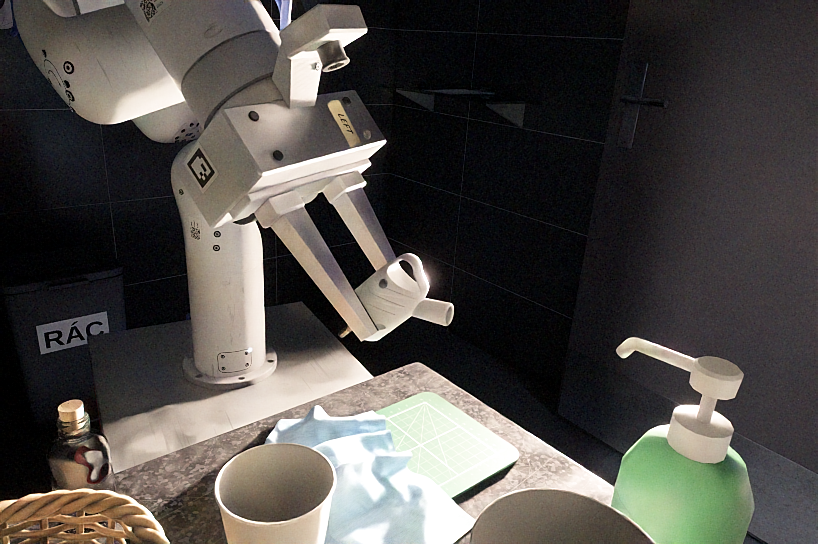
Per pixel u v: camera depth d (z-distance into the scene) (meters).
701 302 1.532
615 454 1.837
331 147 0.366
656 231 1.596
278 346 0.878
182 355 0.837
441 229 2.467
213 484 0.487
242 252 0.724
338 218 2.564
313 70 0.358
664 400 1.664
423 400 0.615
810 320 1.339
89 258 1.741
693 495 0.321
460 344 2.453
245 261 0.731
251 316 0.763
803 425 1.390
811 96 1.263
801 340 1.361
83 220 1.910
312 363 0.839
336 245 2.603
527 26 1.957
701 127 1.454
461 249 2.397
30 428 1.776
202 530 0.441
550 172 1.995
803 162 1.296
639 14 1.528
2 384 1.909
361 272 2.747
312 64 0.355
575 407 1.923
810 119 1.271
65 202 1.860
